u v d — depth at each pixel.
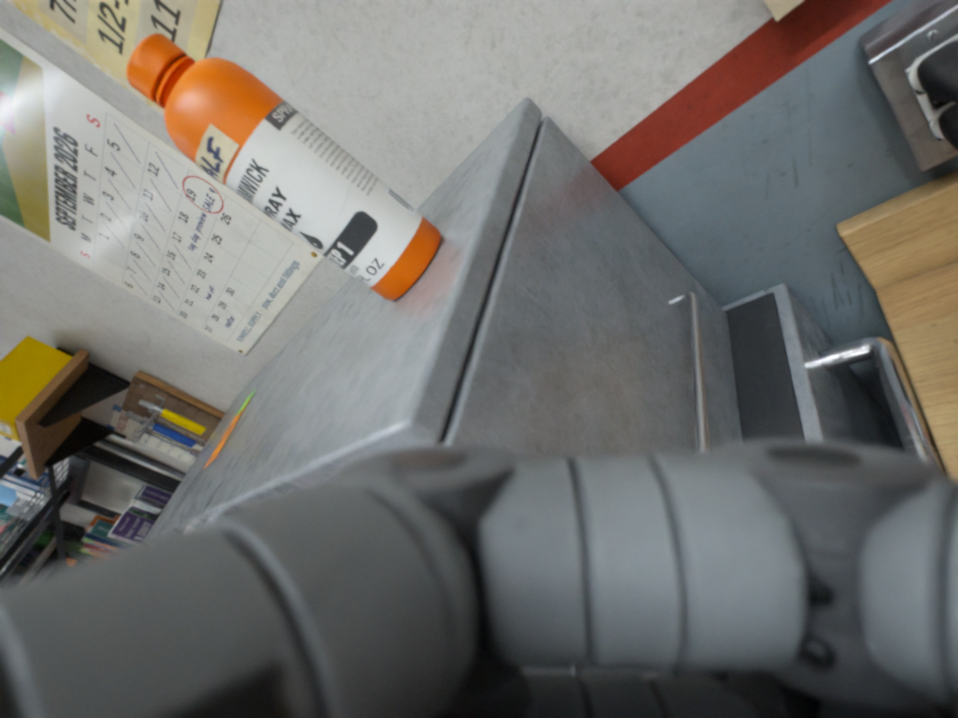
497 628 0.056
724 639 0.053
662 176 0.457
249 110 0.265
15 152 0.643
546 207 0.345
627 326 0.363
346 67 0.447
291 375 0.547
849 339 0.560
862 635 0.052
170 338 0.975
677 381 0.386
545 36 0.388
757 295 0.519
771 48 0.358
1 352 1.277
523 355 0.269
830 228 0.458
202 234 0.686
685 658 0.056
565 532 0.057
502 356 0.257
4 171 0.680
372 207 0.300
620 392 0.323
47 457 1.458
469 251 0.272
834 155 0.407
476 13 0.386
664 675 0.102
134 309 0.914
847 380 0.532
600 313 0.343
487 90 0.433
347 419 0.271
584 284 0.342
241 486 0.408
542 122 0.397
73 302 0.951
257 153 0.270
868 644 0.051
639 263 0.419
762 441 0.076
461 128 0.467
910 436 0.386
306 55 0.447
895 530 0.050
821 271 0.497
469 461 0.069
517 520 0.058
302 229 0.300
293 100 0.486
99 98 0.540
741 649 0.053
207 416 1.219
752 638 0.053
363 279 0.326
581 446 0.275
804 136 0.400
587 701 0.070
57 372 1.071
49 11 0.471
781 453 0.065
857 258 0.452
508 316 0.272
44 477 1.827
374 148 0.508
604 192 0.423
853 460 0.060
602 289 0.357
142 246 0.744
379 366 0.280
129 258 0.779
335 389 0.336
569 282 0.330
